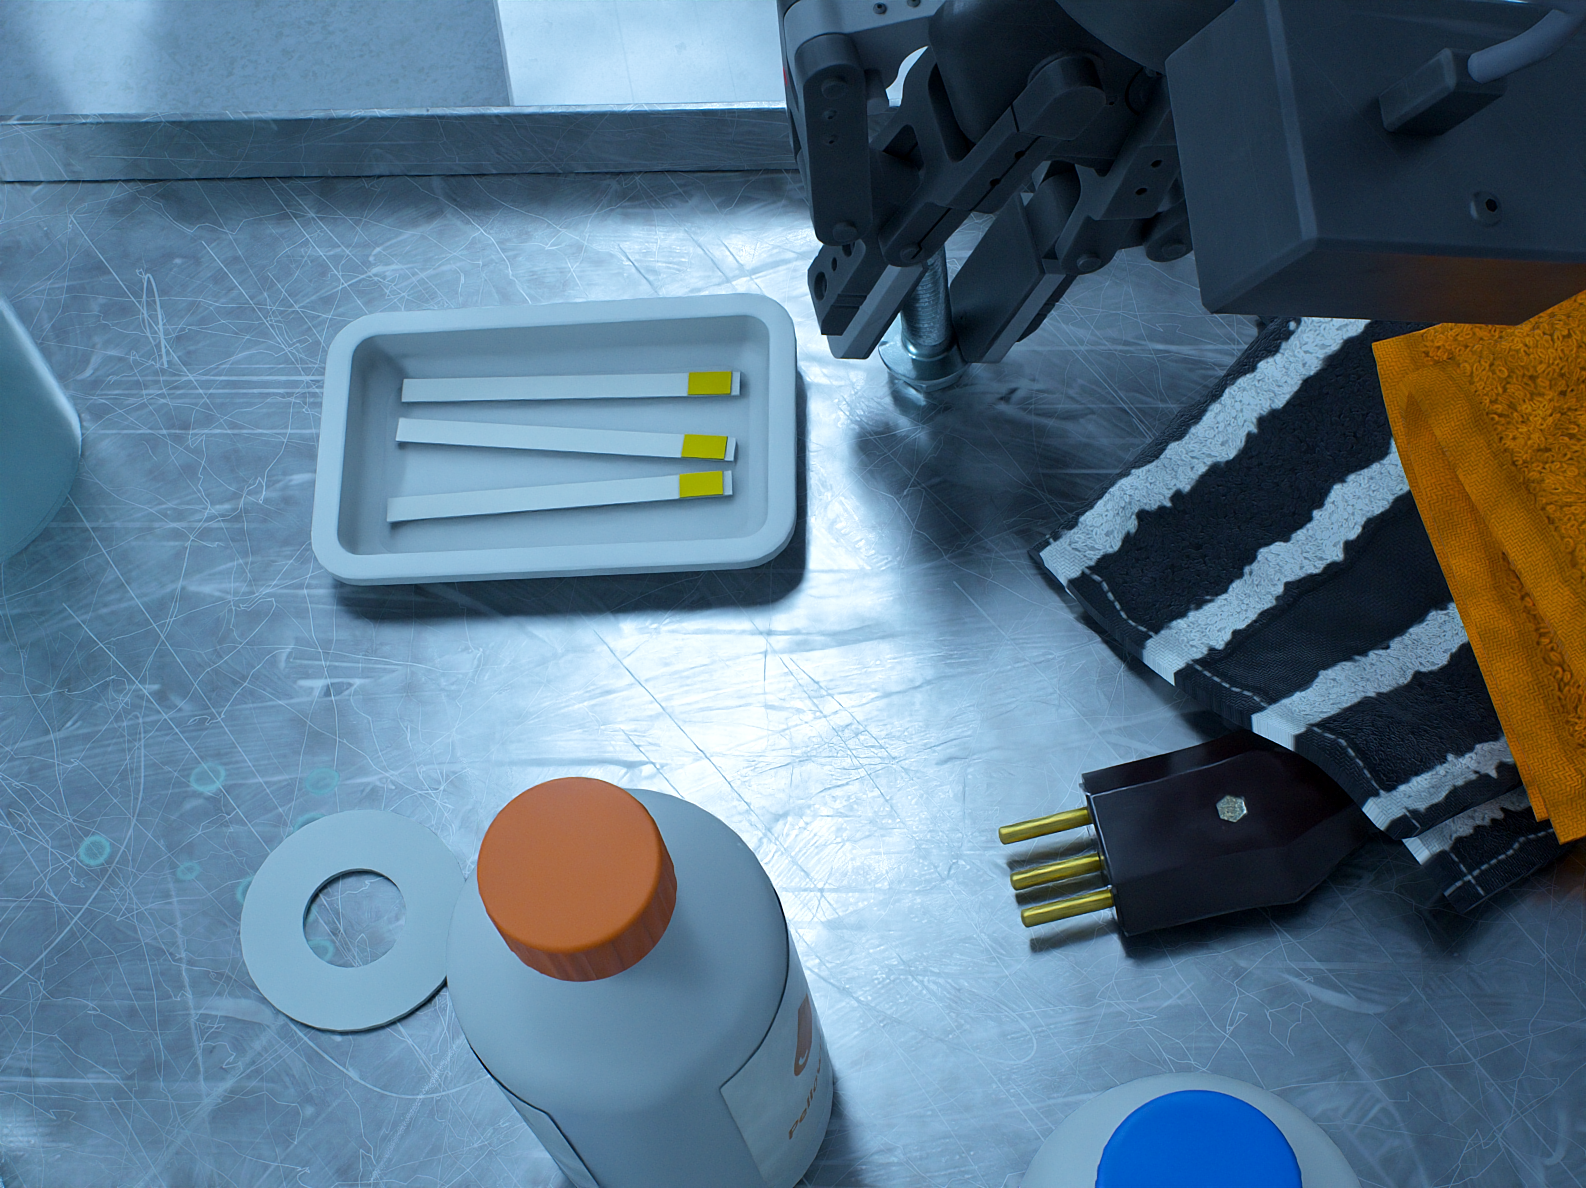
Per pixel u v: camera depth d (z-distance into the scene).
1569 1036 0.550
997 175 0.536
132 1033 0.583
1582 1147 0.540
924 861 0.580
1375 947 0.562
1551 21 0.398
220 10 1.722
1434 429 0.564
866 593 0.609
